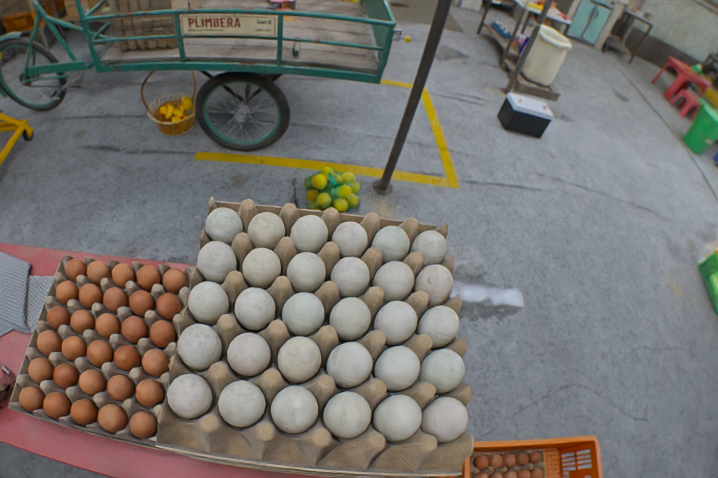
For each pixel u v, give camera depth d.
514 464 0.825
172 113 2.127
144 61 1.538
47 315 0.583
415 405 0.305
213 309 0.371
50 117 2.307
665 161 2.075
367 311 0.359
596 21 2.982
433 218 1.731
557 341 1.349
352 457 0.323
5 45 1.879
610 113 2.396
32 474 1.148
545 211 1.752
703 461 0.911
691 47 2.865
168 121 2.146
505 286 1.512
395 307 0.356
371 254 0.396
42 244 1.713
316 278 0.387
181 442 0.349
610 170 1.964
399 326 0.348
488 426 1.193
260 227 0.415
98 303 0.593
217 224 0.420
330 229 0.438
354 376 0.327
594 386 1.217
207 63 1.497
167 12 1.302
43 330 0.576
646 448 1.023
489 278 1.538
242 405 0.310
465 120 2.180
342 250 0.417
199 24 1.336
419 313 0.378
